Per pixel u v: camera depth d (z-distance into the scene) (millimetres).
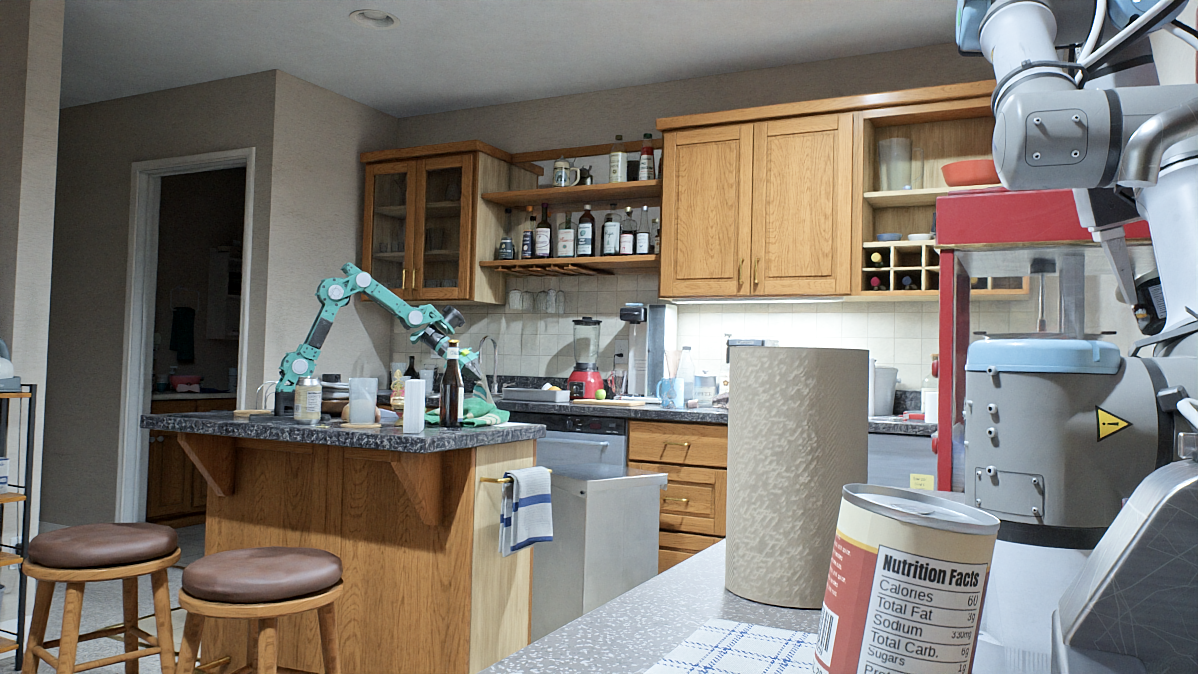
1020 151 640
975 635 414
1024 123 637
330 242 4390
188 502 5219
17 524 2961
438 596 2155
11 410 3019
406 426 2006
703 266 3628
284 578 1696
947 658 403
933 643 401
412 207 4358
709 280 3619
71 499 4637
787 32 3463
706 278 3626
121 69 4139
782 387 662
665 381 3628
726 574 706
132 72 4179
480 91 4331
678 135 3706
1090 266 1561
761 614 636
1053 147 633
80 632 3282
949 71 3521
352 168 4529
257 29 3582
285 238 4125
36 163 3089
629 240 3939
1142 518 241
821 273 3400
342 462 2317
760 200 3526
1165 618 233
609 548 2813
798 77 3809
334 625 1868
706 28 3444
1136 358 534
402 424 2216
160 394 5076
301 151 4212
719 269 3595
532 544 2284
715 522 3255
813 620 624
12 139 3080
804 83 3795
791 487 657
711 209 3623
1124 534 250
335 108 4416
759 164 3535
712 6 3231
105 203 4620
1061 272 1628
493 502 2213
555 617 2849
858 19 3316
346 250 4494
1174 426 497
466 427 2239
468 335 4549
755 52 3693
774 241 3493
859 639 413
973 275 1758
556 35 3560
